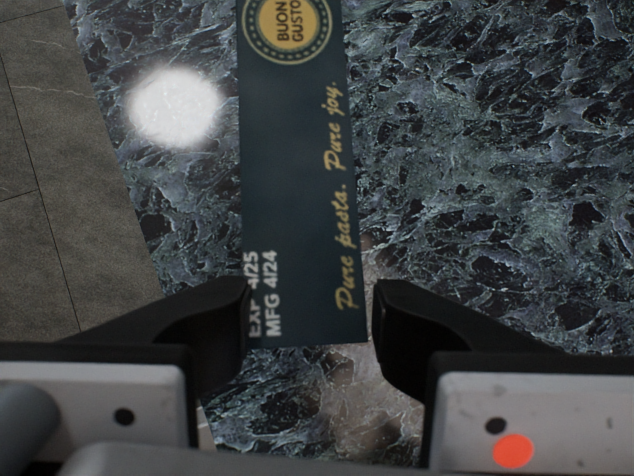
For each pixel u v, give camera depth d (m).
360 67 0.364
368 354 0.318
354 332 0.132
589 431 0.063
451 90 0.366
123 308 1.027
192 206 0.331
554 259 0.343
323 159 0.143
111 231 1.061
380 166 0.348
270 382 0.309
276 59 0.149
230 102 0.350
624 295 0.341
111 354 0.067
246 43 0.149
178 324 0.103
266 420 0.304
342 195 0.141
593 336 0.333
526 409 0.062
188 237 0.326
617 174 0.362
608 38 0.388
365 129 0.353
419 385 0.113
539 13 0.388
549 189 0.354
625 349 0.333
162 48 0.355
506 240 0.343
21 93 1.114
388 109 0.358
